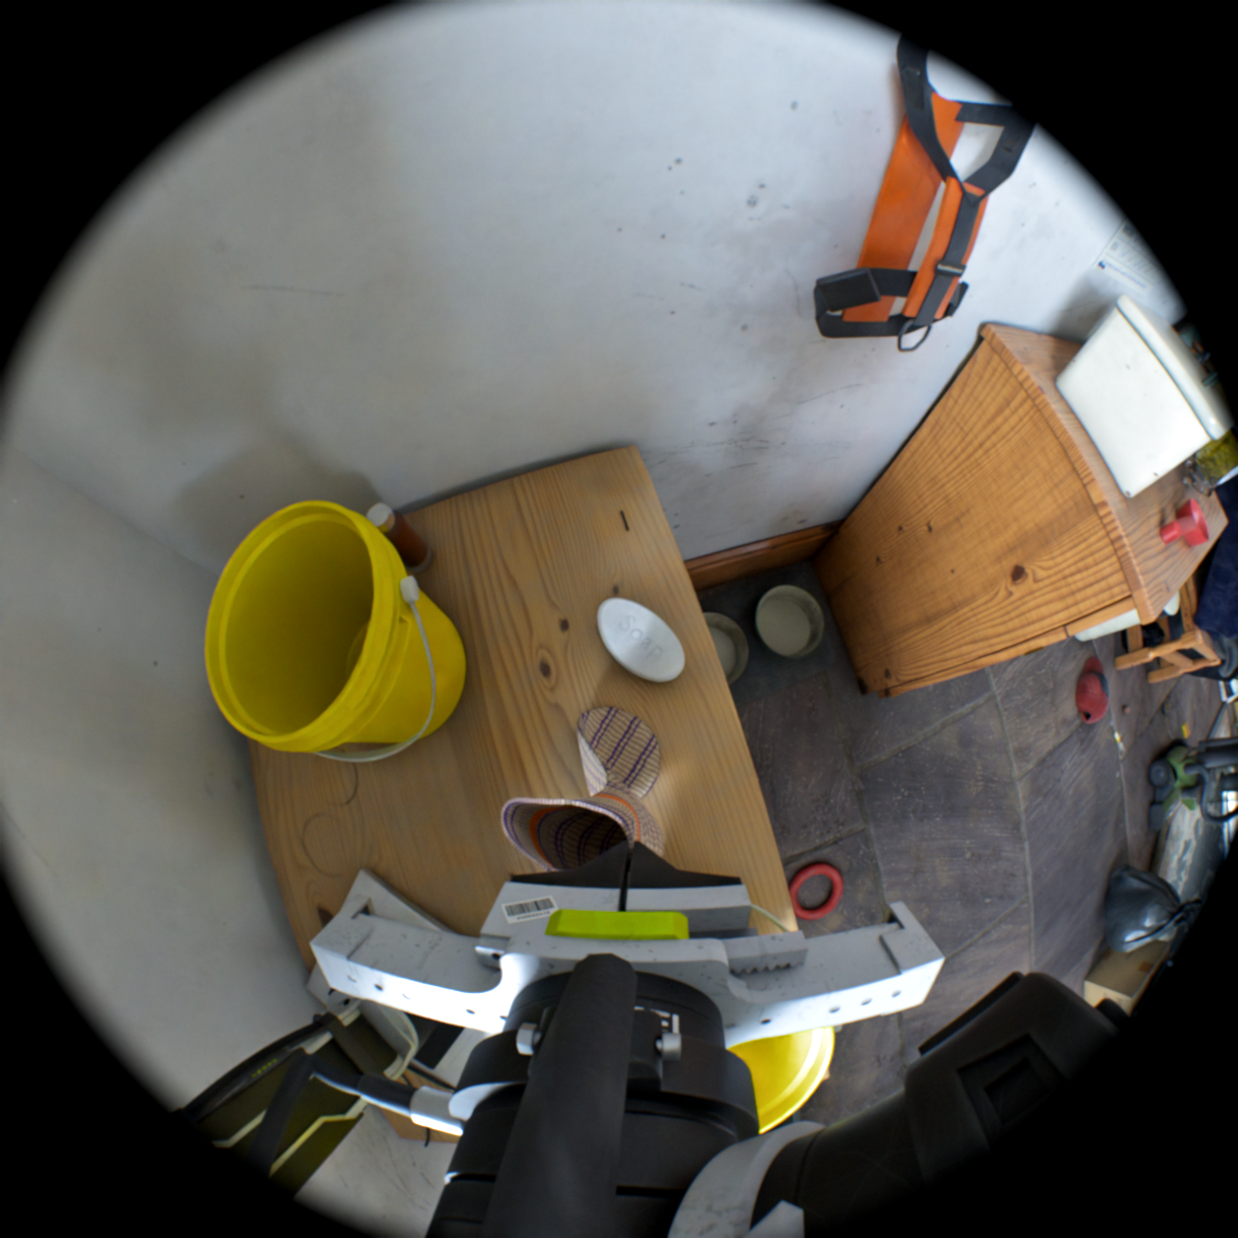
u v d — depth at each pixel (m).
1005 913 0.810
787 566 1.132
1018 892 0.822
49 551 0.179
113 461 0.224
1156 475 0.215
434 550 0.481
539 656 0.444
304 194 0.142
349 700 0.248
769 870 0.378
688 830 0.394
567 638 0.448
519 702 0.433
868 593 0.900
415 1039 0.254
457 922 0.372
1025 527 0.430
